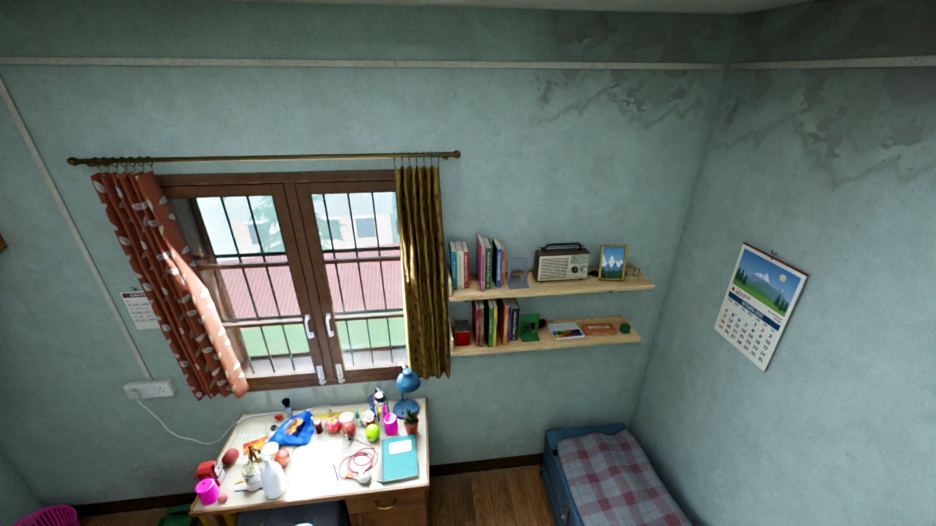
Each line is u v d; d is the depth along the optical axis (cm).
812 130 130.6
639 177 183.6
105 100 142.7
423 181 160.1
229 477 182.8
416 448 197.4
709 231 181.0
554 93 161.6
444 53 149.8
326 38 142.7
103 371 194.3
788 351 144.0
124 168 153.8
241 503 171.7
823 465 133.2
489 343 192.3
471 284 185.7
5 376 188.6
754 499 163.4
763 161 150.1
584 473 210.9
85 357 189.5
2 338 179.5
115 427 211.0
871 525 119.2
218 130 151.9
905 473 109.8
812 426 136.3
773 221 147.2
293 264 180.4
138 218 148.2
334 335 201.1
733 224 166.6
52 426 205.5
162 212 150.9
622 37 155.2
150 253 157.6
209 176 158.3
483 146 167.8
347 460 191.1
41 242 162.5
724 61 164.5
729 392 174.1
